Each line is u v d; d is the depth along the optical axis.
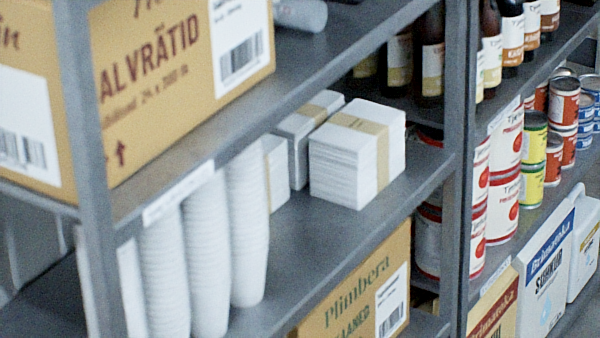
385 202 2.385
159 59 1.752
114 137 1.714
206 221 1.939
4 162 1.754
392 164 2.432
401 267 2.618
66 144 1.660
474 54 2.473
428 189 2.454
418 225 2.818
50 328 2.108
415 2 2.210
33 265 2.234
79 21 1.501
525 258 3.132
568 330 3.644
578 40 2.957
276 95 1.941
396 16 2.165
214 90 1.882
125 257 1.790
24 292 2.193
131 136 1.745
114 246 1.674
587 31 2.995
